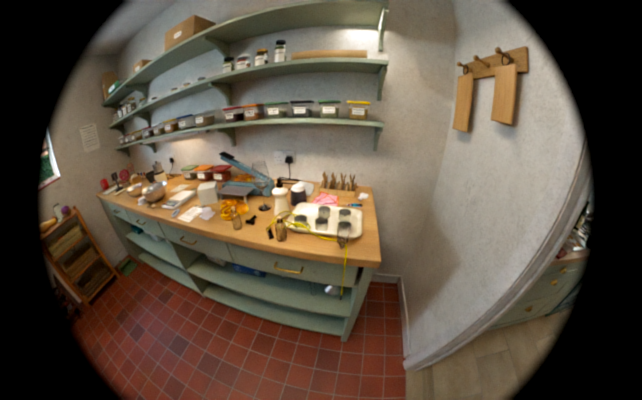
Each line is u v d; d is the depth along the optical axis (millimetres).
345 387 725
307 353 939
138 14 492
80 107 664
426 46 619
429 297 829
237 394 638
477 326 412
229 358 847
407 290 1190
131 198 953
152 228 882
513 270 305
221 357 841
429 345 629
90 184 988
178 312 1071
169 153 1305
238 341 971
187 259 1037
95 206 1069
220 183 1137
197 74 919
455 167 750
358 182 1089
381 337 1013
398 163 975
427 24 548
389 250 1289
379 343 974
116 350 562
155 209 822
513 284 298
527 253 266
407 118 843
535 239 245
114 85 742
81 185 874
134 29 639
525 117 274
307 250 604
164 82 973
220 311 1164
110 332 658
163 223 802
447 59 618
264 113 996
